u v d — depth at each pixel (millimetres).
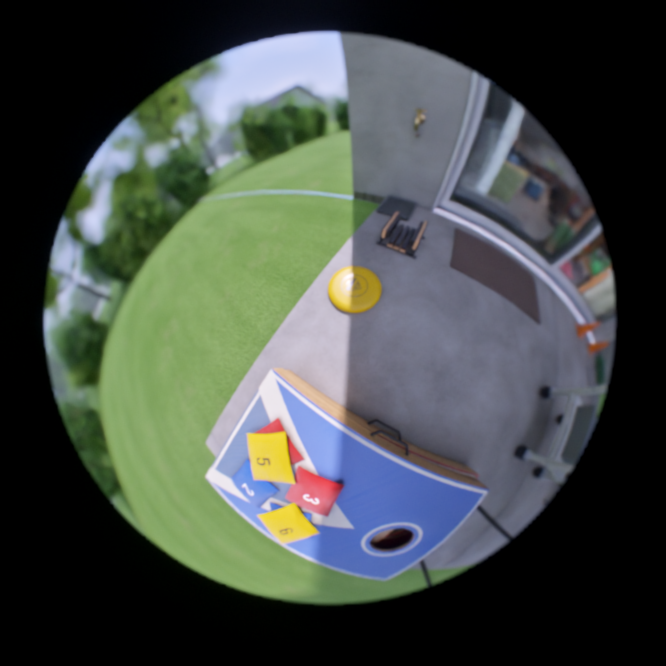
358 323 569
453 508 155
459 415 375
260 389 384
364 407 453
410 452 315
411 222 751
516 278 495
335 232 903
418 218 760
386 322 552
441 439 358
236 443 328
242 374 637
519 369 360
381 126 457
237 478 261
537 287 448
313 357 547
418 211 789
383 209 804
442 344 482
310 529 179
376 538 179
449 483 201
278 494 256
